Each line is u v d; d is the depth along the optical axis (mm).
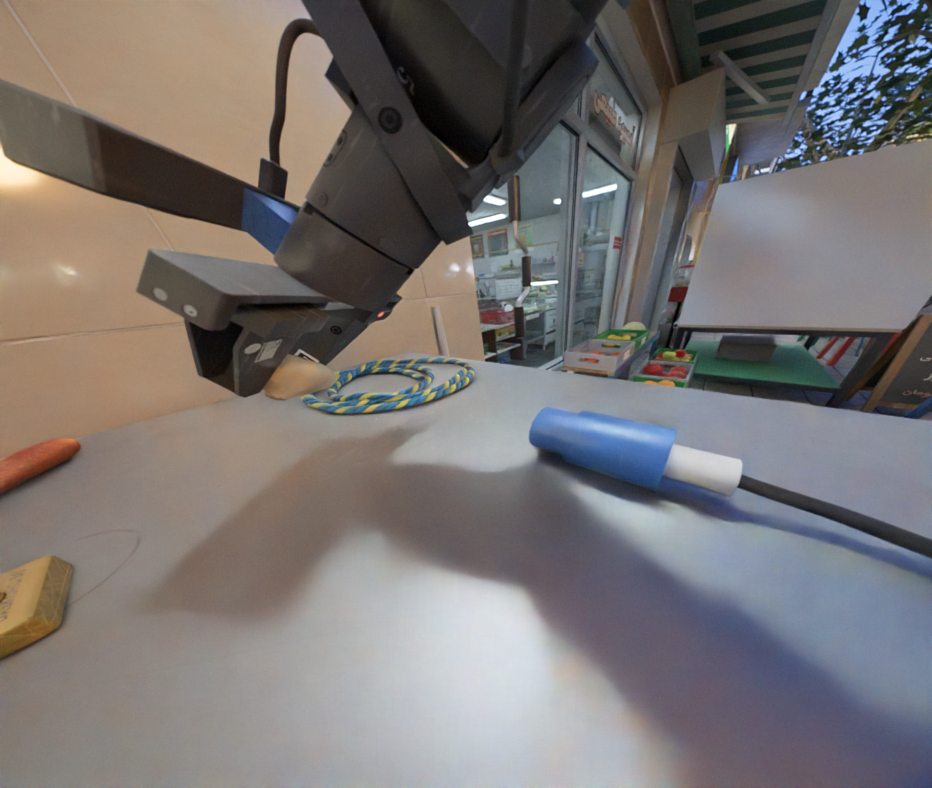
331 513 164
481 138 104
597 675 89
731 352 2418
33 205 273
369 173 101
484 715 82
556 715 81
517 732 79
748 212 1598
